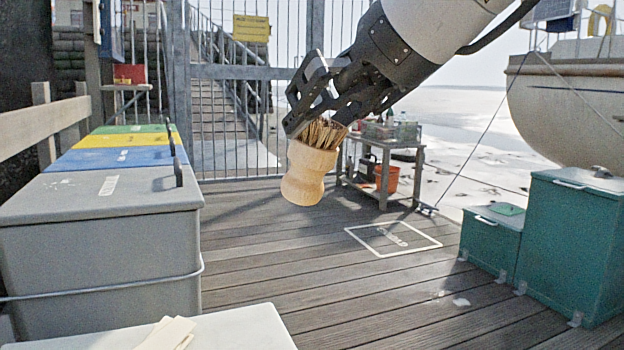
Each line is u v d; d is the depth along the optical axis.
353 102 0.388
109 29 1.943
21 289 0.630
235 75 3.177
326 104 0.326
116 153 1.168
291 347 0.602
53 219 0.627
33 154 1.725
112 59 2.156
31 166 1.722
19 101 1.637
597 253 1.420
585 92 2.318
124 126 1.872
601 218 1.401
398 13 0.259
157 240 0.716
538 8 2.744
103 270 0.687
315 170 0.372
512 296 1.736
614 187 1.417
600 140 2.310
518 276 1.791
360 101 0.387
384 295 1.736
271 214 2.772
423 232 2.514
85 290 0.674
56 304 0.663
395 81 0.290
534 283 1.706
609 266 1.405
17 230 0.607
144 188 0.794
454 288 1.809
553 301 1.614
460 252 2.159
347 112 0.394
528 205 1.722
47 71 1.756
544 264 1.653
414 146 2.892
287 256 2.103
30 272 0.631
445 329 1.490
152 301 0.741
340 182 3.636
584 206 1.467
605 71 2.126
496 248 1.913
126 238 0.691
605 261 1.389
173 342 0.561
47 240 0.632
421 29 0.255
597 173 1.590
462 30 0.251
